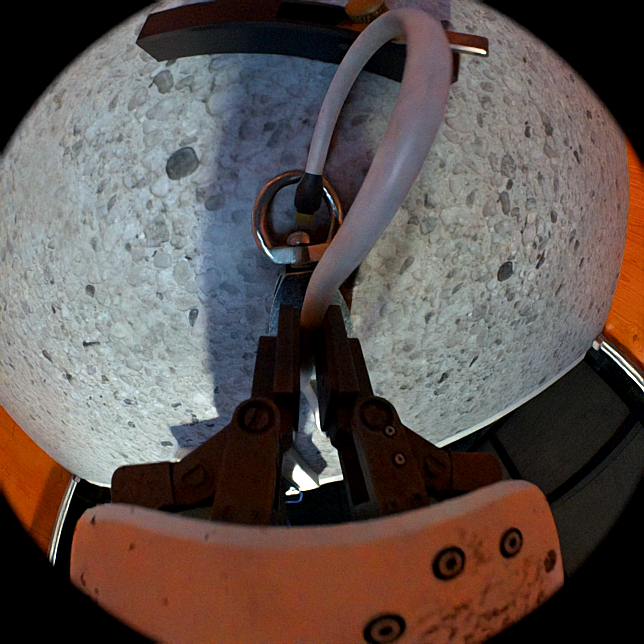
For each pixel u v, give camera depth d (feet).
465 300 0.536
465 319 0.568
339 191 0.384
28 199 0.226
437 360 0.633
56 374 0.508
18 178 0.176
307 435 0.745
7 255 0.262
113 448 0.758
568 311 0.633
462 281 0.506
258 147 0.327
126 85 0.191
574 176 0.348
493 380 0.746
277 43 0.191
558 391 2.344
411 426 0.804
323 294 0.201
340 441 0.209
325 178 0.369
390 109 0.304
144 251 0.386
